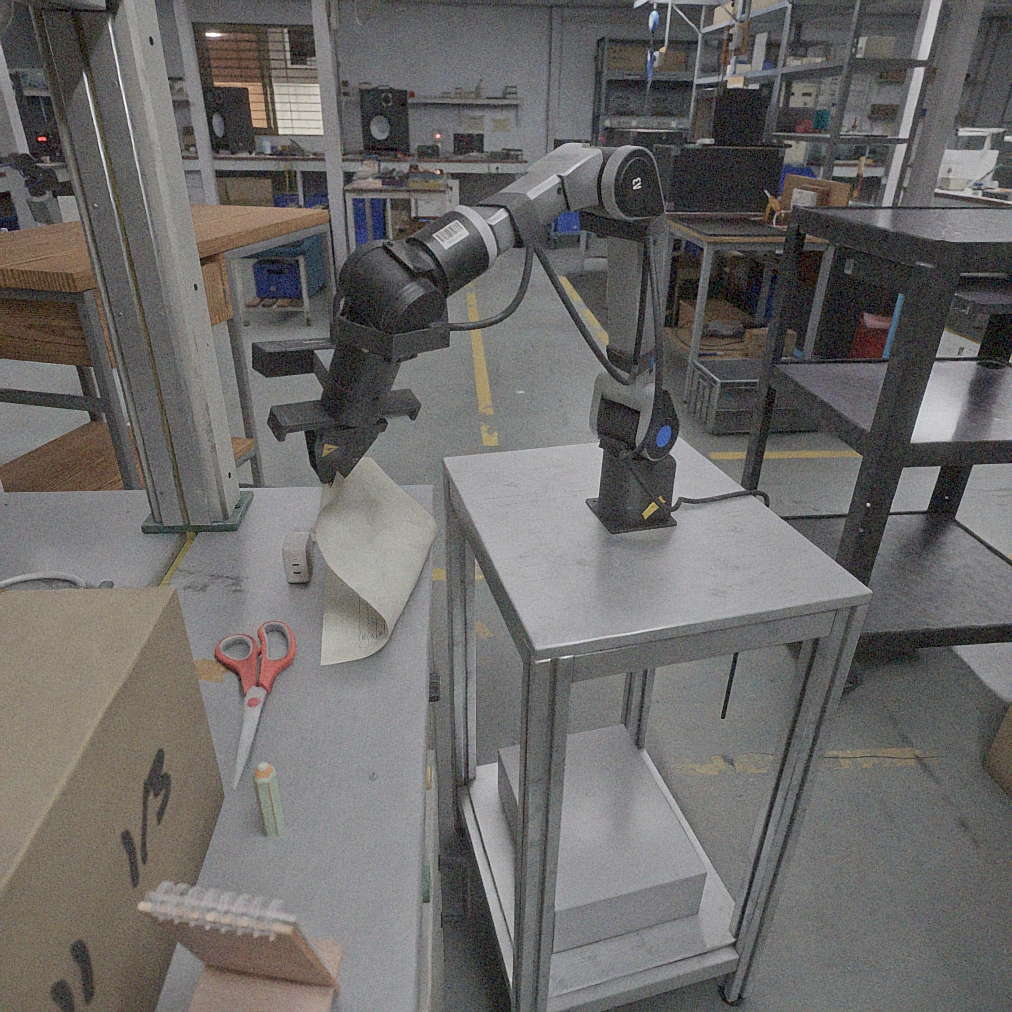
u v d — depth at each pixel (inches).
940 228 57.38
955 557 78.28
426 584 33.20
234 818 22.05
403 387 147.97
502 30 314.07
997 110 327.48
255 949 15.42
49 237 64.54
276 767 23.80
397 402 28.24
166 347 32.39
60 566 34.08
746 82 215.72
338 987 17.39
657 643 29.09
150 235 30.20
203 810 20.84
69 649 16.81
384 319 22.75
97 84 27.60
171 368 32.84
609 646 28.35
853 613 31.53
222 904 14.50
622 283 30.43
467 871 34.31
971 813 58.50
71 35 26.83
